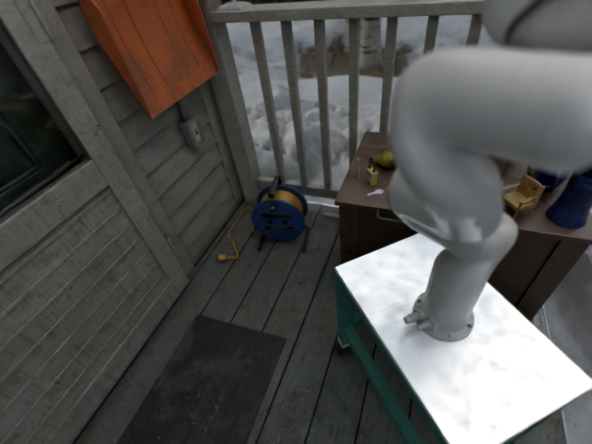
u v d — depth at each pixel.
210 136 1.496
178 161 1.330
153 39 1.034
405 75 0.296
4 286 0.778
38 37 0.746
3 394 0.818
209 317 1.322
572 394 0.579
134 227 1.115
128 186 1.051
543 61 0.233
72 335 0.964
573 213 0.783
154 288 1.258
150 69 1.024
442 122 0.281
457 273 0.544
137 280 1.169
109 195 1.003
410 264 0.824
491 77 0.247
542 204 0.874
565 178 0.856
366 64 3.086
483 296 0.737
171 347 1.243
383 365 1.112
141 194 1.147
